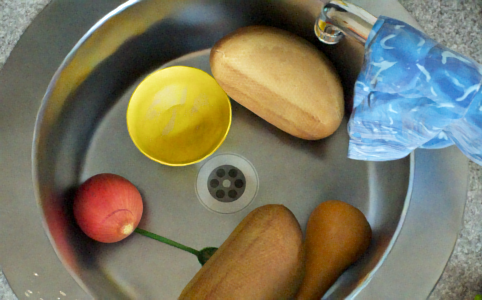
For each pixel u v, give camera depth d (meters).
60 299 0.636
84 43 0.697
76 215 0.745
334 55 0.771
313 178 0.807
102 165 0.813
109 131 0.822
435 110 0.529
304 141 0.817
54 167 0.727
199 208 0.801
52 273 0.641
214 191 0.805
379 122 0.577
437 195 0.654
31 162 0.665
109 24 0.707
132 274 0.785
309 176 0.808
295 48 0.744
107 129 0.823
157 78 0.798
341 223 0.727
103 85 0.798
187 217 0.799
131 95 0.784
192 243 0.792
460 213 0.649
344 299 0.638
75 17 0.697
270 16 0.767
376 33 0.529
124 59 0.792
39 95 0.679
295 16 0.746
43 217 0.656
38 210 0.655
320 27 0.568
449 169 0.659
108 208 0.729
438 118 0.532
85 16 0.697
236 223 0.797
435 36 0.692
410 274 0.638
